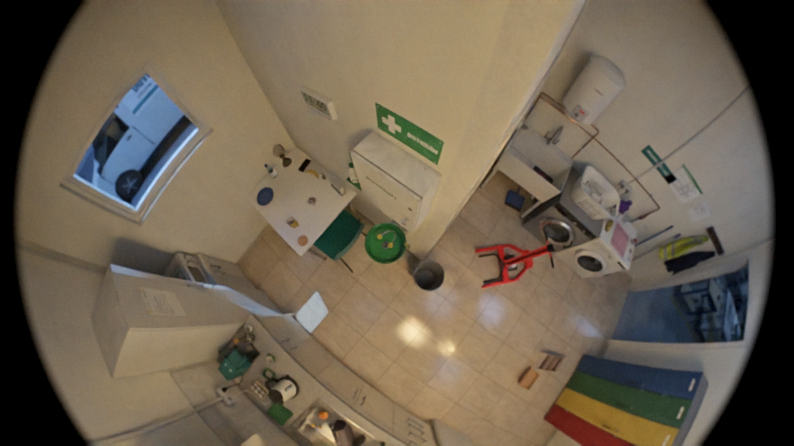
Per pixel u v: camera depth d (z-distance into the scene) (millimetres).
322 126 1313
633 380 1107
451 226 2710
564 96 1433
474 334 2301
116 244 934
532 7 235
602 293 2355
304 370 1413
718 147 531
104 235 808
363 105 846
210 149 1424
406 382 2142
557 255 2532
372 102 792
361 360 2228
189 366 1068
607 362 1605
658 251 1667
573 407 1571
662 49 577
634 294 2296
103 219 772
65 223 454
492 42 345
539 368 2084
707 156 673
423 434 1571
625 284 2363
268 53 932
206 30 807
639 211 1667
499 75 399
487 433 1867
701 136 656
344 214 2273
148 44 550
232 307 1565
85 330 411
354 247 2642
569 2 185
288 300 2439
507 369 2141
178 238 1539
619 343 1862
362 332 2332
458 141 669
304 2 505
